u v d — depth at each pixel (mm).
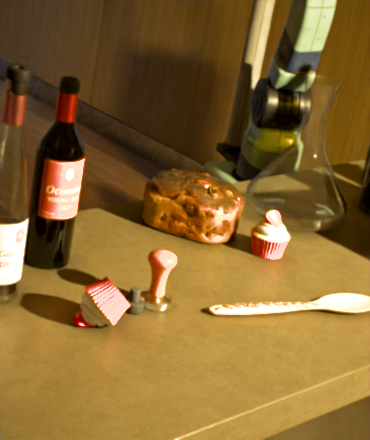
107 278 1593
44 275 1729
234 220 1944
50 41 5409
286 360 1607
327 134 4239
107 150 5035
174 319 1666
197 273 1827
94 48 5173
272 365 1587
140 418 1407
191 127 4779
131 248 1874
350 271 1936
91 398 1431
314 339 1681
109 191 4585
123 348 1562
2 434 1327
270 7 2674
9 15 5623
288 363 1600
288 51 2475
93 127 5267
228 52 4552
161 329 1631
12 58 5661
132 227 1956
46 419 1371
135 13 4929
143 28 4906
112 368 1508
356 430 1901
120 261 1820
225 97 4603
